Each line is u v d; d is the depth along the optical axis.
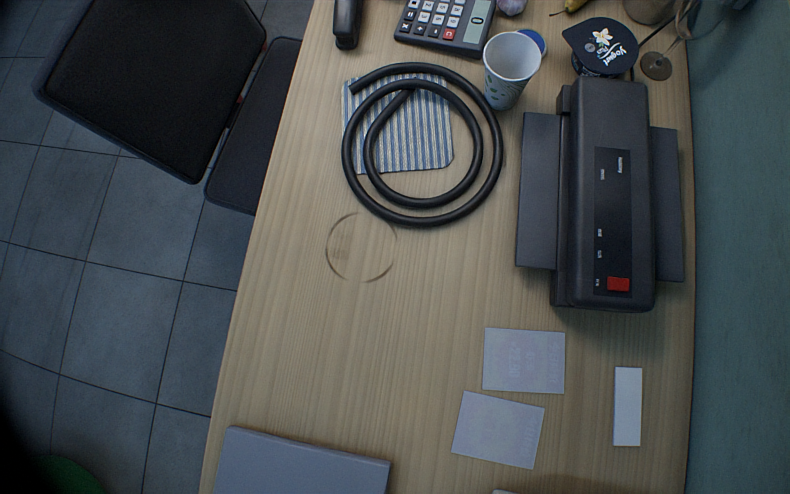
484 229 0.617
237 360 0.567
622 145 0.564
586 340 0.576
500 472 0.531
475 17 0.682
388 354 0.571
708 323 0.553
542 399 0.555
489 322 0.582
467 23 0.681
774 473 0.375
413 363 0.568
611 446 0.538
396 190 0.632
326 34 0.704
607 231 0.532
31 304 1.302
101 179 1.425
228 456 0.513
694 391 0.555
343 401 0.554
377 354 0.570
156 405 1.228
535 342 0.573
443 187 0.633
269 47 1.042
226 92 0.919
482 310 0.586
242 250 1.360
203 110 0.863
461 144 0.652
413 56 0.693
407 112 0.662
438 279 0.597
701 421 0.525
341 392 0.557
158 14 0.687
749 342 0.464
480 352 0.572
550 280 0.586
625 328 0.580
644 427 0.544
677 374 0.562
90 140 1.466
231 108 0.963
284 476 0.507
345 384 0.560
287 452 0.515
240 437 0.519
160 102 0.745
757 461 0.406
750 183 0.505
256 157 0.945
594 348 0.573
